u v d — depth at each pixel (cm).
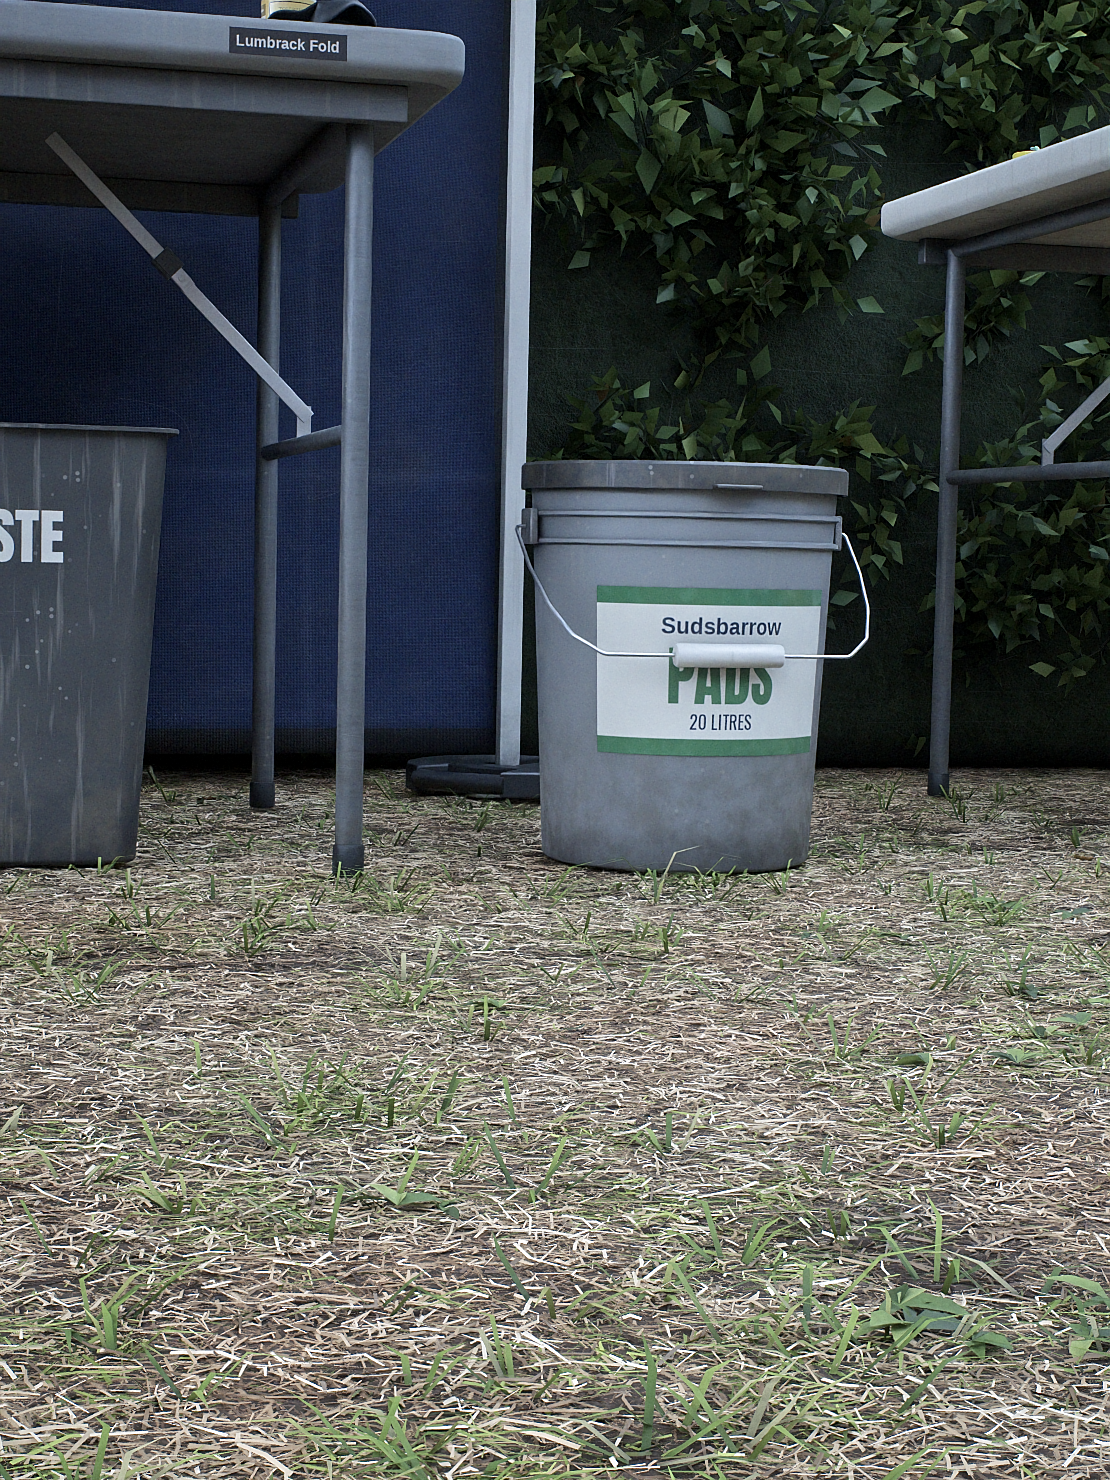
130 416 289.8
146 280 288.5
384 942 187.8
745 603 227.1
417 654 299.1
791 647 230.7
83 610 222.1
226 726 294.3
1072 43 337.0
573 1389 88.6
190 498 292.5
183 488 292.2
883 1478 79.0
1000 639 348.6
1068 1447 83.9
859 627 344.3
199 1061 140.4
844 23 334.8
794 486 227.0
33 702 222.2
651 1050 149.2
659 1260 96.2
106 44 204.0
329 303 295.2
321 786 307.3
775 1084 140.1
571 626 231.4
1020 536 336.8
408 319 298.0
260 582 276.2
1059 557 350.9
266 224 273.1
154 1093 134.8
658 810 228.8
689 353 335.0
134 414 289.9
